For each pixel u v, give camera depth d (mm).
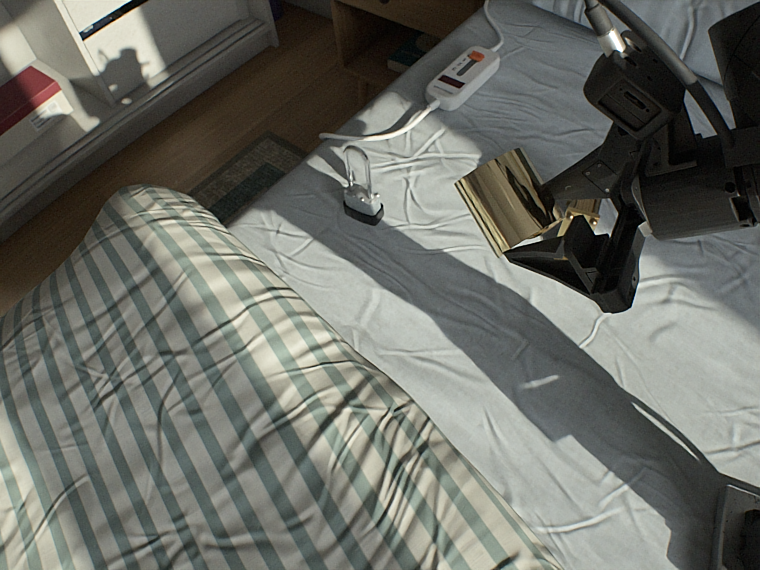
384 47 1432
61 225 1401
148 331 432
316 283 548
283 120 1566
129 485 381
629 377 462
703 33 609
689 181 281
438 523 325
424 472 345
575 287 338
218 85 1693
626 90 262
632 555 379
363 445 371
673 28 630
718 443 419
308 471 369
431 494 336
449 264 547
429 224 580
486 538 310
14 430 400
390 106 700
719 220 279
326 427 385
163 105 1591
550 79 701
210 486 374
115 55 1456
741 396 439
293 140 1511
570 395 457
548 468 424
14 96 1441
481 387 468
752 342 466
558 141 635
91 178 1496
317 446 378
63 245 1358
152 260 470
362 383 404
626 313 498
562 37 753
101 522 368
